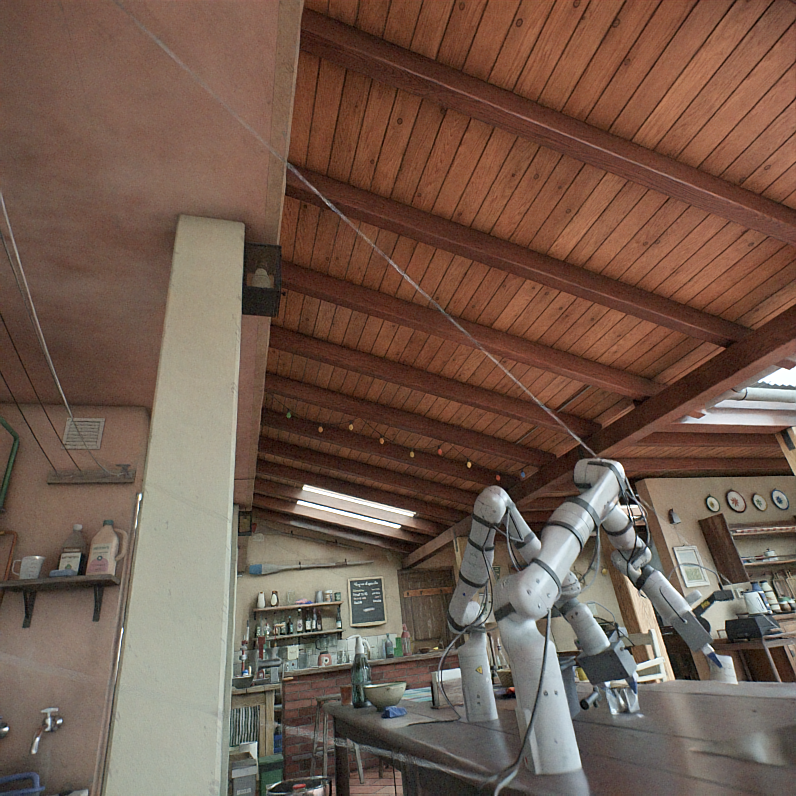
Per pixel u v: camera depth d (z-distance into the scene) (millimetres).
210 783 891
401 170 2262
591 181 2163
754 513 5390
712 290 2565
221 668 977
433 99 1838
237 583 7068
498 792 870
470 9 1702
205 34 1068
